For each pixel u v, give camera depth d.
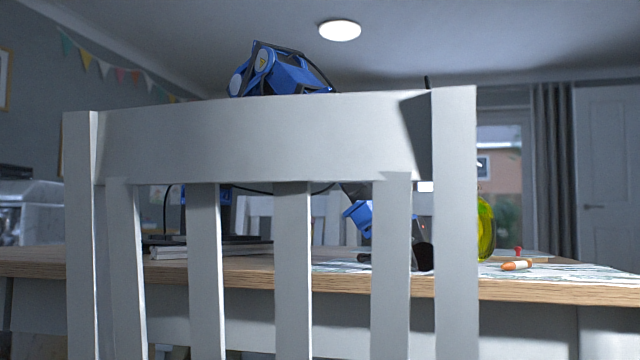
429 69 4.852
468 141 0.382
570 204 4.713
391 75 5.059
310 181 0.418
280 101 0.424
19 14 3.288
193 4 3.491
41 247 1.071
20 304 0.746
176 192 5.163
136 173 0.467
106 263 0.503
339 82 5.329
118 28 3.938
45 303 0.734
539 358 0.555
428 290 0.542
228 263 0.691
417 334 0.592
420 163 0.397
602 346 0.524
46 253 0.863
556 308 0.556
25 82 3.329
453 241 0.387
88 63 3.902
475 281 0.383
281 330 0.430
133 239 0.471
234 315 0.655
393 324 0.402
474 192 0.382
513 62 4.615
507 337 0.566
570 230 4.697
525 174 5.063
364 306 0.612
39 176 3.434
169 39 4.157
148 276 0.633
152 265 0.640
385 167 0.402
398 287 0.400
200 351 0.454
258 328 0.644
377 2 3.422
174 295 0.680
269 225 5.534
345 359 0.612
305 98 0.419
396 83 5.273
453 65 4.723
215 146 0.436
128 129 0.477
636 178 3.979
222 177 0.431
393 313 0.402
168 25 3.865
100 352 0.493
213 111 0.441
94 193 0.488
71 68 3.739
